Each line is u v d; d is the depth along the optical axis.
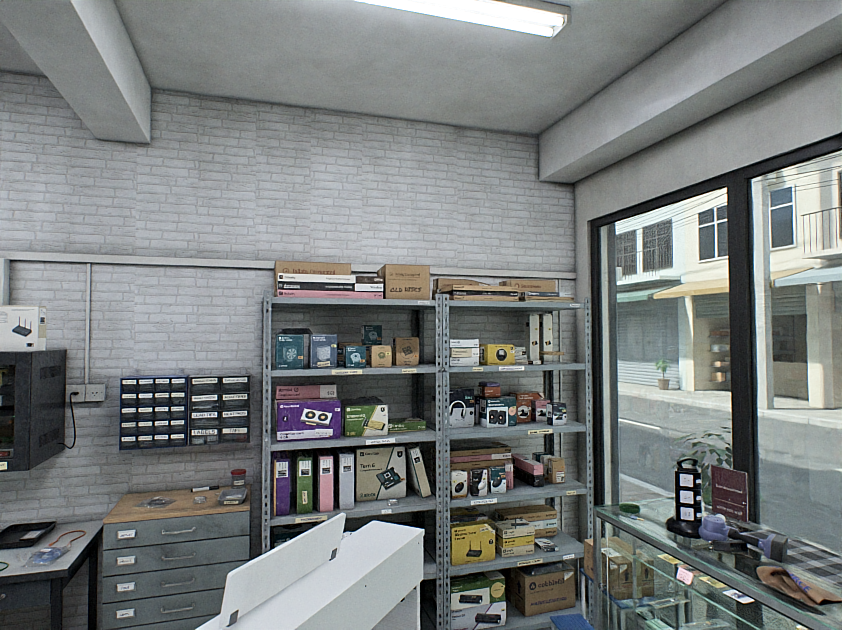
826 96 1.970
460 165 3.306
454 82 2.745
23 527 2.516
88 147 2.709
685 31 2.281
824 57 1.937
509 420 2.981
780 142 2.142
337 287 2.648
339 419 2.639
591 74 2.664
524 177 3.434
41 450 2.344
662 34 2.312
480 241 3.328
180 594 2.391
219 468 2.840
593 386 3.359
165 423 2.623
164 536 2.380
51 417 2.455
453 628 2.771
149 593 2.355
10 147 2.610
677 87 2.322
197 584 2.413
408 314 3.175
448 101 2.967
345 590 1.740
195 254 2.841
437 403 2.736
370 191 3.133
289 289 2.588
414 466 2.797
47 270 2.638
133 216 2.759
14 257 2.581
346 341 3.061
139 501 2.569
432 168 3.251
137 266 2.757
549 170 3.337
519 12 2.045
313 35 2.314
